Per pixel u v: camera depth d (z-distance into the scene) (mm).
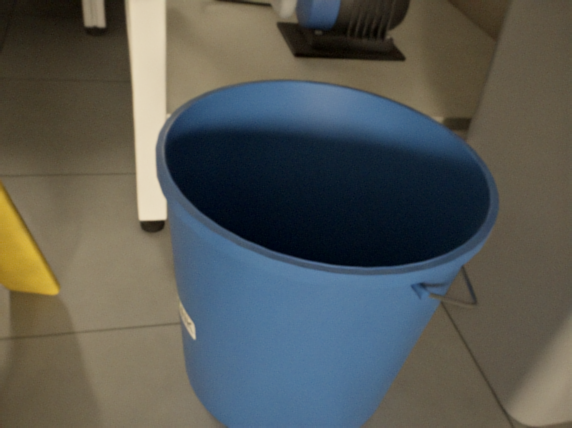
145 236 753
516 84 553
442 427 598
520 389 591
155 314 656
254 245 373
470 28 1048
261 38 870
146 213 735
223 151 568
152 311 659
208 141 544
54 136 896
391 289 393
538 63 521
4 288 653
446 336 696
